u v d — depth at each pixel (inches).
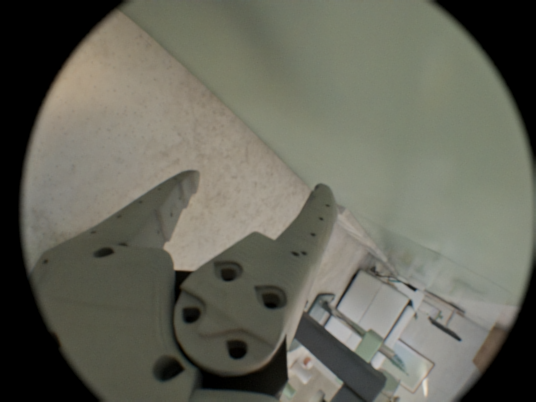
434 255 10.98
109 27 4.30
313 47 2.86
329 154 6.42
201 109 7.00
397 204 7.10
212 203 8.91
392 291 29.35
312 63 3.19
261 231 12.04
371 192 7.52
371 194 7.73
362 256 31.81
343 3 2.00
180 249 8.72
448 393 98.25
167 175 7.12
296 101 4.59
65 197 5.22
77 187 5.36
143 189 6.74
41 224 4.95
